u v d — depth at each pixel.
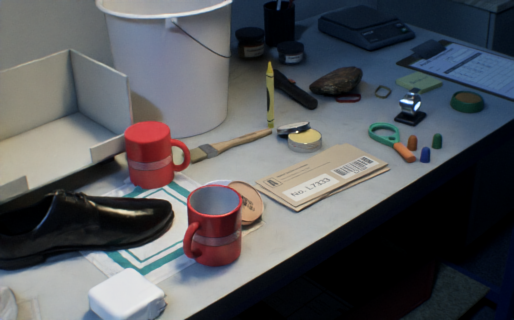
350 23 1.870
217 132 1.457
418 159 1.348
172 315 0.991
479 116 1.499
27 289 1.039
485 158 2.246
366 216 1.212
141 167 1.251
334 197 1.242
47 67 1.350
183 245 1.036
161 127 1.270
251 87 1.643
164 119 1.411
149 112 1.409
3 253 1.057
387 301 1.847
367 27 1.860
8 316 0.938
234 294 1.040
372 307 1.808
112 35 1.364
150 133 1.251
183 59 1.345
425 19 2.168
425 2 2.144
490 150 1.543
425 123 1.474
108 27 1.369
